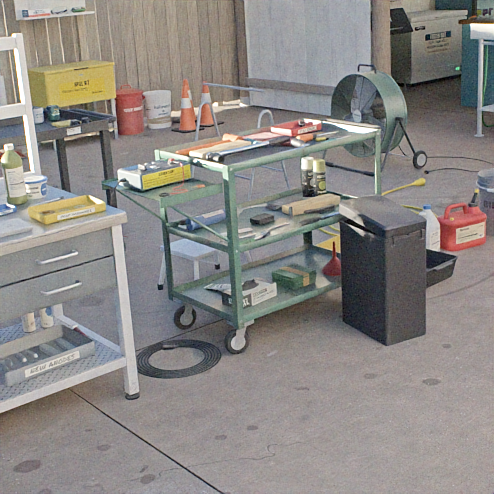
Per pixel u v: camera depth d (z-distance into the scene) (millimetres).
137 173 3740
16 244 3212
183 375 3885
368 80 7149
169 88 10202
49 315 3955
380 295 4011
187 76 10323
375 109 7017
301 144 4075
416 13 11577
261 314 4024
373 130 4297
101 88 8903
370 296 4085
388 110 6952
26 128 3874
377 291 4026
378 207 4097
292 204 4411
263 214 4319
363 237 4040
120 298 3567
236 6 10365
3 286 3243
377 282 4012
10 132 5272
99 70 8850
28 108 3843
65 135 5051
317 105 9729
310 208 4408
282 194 4685
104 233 3458
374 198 4203
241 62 10543
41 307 3362
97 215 3448
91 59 9501
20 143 4889
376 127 4364
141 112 9359
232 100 10808
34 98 8780
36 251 3288
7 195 3660
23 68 3793
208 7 10317
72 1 8995
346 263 4211
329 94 9456
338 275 4460
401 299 4022
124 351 3643
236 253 3851
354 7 8967
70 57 9344
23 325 3926
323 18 9342
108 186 3963
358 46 9053
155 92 9605
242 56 10515
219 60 10568
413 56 11164
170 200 3624
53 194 3805
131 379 3682
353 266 4162
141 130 9399
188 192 3674
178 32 10125
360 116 7172
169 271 4288
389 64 8909
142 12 9778
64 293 3399
